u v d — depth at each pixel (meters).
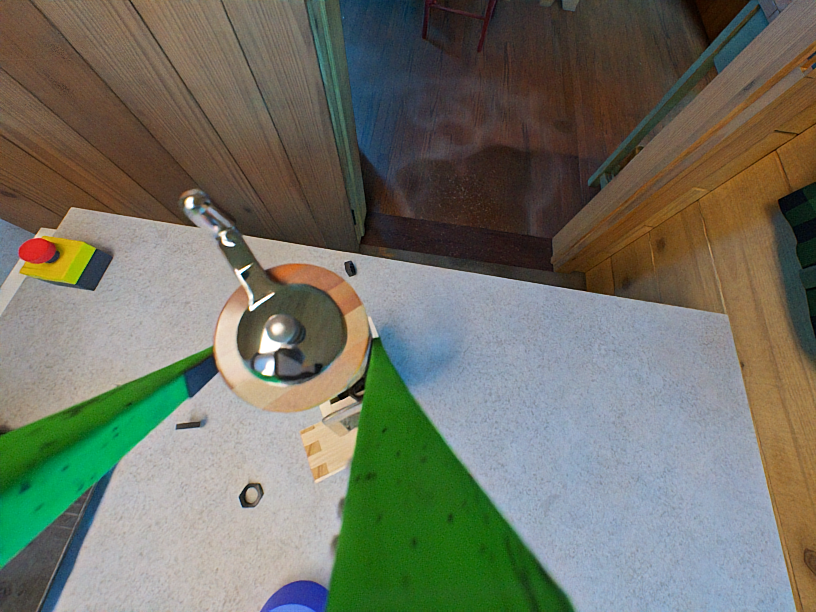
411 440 0.076
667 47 2.080
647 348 0.536
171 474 0.419
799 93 0.582
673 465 0.473
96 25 0.478
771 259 0.694
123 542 0.391
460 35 1.956
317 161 0.822
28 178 0.704
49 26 0.468
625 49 2.036
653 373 0.521
